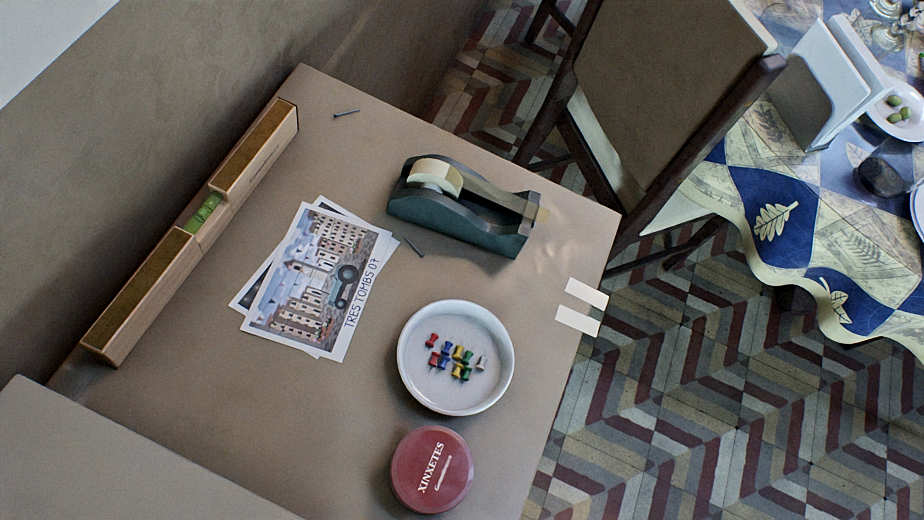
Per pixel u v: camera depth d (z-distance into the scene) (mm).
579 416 1451
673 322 1616
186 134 583
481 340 623
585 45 1097
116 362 535
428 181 626
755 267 973
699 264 1714
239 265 607
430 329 617
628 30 967
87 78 427
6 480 414
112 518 417
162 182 581
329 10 775
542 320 651
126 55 454
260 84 684
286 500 527
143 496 426
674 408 1511
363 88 1072
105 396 533
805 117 896
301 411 561
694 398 1535
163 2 467
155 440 526
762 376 1603
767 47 753
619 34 991
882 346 1725
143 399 538
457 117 1757
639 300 1622
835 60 831
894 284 878
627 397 1497
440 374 599
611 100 1063
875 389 1659
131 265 595
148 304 541
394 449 564
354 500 538
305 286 611
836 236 887
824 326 980
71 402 441
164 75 509
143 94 493
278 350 580
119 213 536
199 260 599
